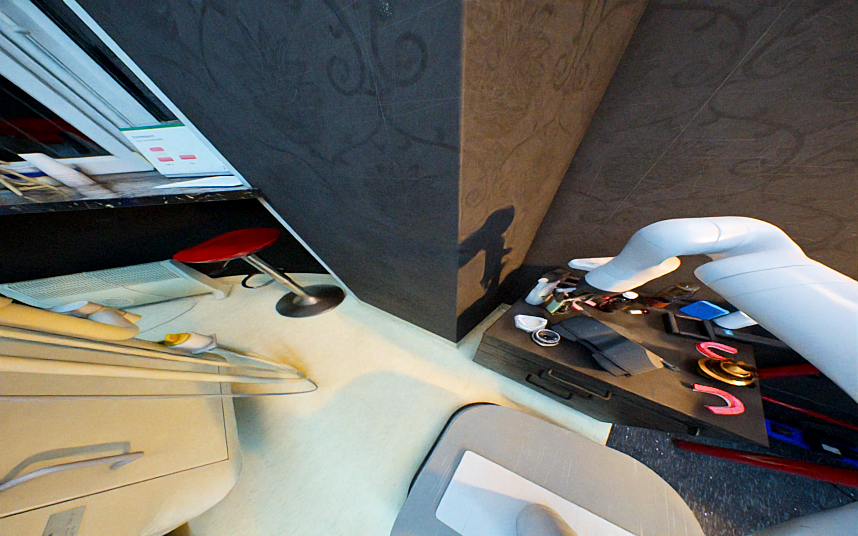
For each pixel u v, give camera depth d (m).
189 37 0.266
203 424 0.500
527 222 0.537
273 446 0.732
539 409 0.783
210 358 0.689
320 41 0.196
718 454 0.564
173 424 0.451
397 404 0.824
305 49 0.209
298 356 1.034
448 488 0.455
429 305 0.685
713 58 0.295
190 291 1.385
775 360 0.636
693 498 0.580
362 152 0.284
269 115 0.313
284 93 0.266
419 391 0.862
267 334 1.164
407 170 0.272
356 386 0.893
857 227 0.355
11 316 0.290
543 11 0.181
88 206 0.573
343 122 0.259
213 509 0.612
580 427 0.730
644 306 0.596
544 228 0.649
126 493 0.326
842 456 0.594
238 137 0.407
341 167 0.331
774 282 0.186
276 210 0.650
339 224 0.509
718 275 0.216
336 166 0.335
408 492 0.608
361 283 0.888
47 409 0.331
